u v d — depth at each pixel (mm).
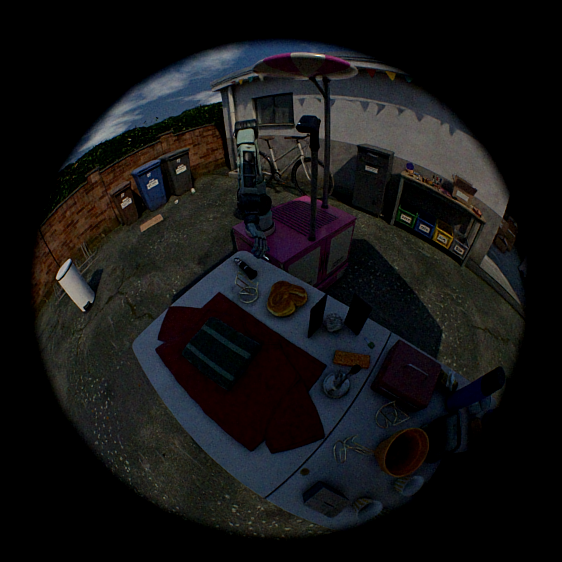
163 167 3059
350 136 2197
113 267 2201
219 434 446
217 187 3575
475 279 1686
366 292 1679
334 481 330
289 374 563
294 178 2756
